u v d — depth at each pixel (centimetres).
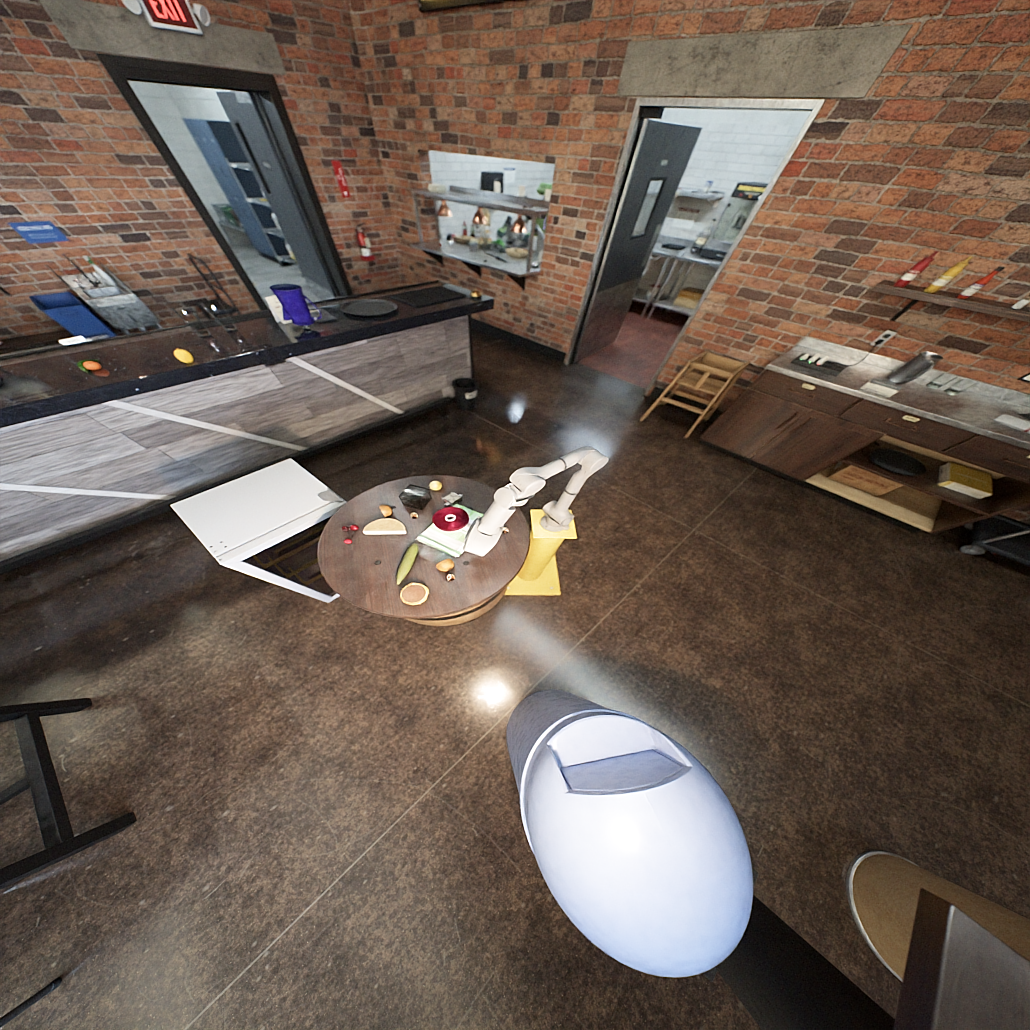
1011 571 212.3
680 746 74.0
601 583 192.9
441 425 288.5
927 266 168.4
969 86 137.4
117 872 111.6
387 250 410.5
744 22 159.4
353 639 165.5
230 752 134.0
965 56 133.9
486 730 142.9
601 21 187.0
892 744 146.4
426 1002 97.7
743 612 184.9
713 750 141.9
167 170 266.0
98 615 167.5
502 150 265.0
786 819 128.3
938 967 46.7
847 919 112.2
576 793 62.9
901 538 226.6
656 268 484.0
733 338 254.8
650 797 59.2
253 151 337.9
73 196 248.4
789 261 206.4
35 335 283.8
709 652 169.4
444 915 108.7
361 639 165.7
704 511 234.8
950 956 47.1
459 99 259.0
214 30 234.8
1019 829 129.5
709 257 410.3
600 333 371.8
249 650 159.8
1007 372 182.9
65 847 100.4
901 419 186.7
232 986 98.0
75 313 261.3
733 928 50.6
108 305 264.9
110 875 111.1
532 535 131.2
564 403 321.7
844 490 240.3
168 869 112.6
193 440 190.0
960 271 163.3
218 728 139.0
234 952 102.0
